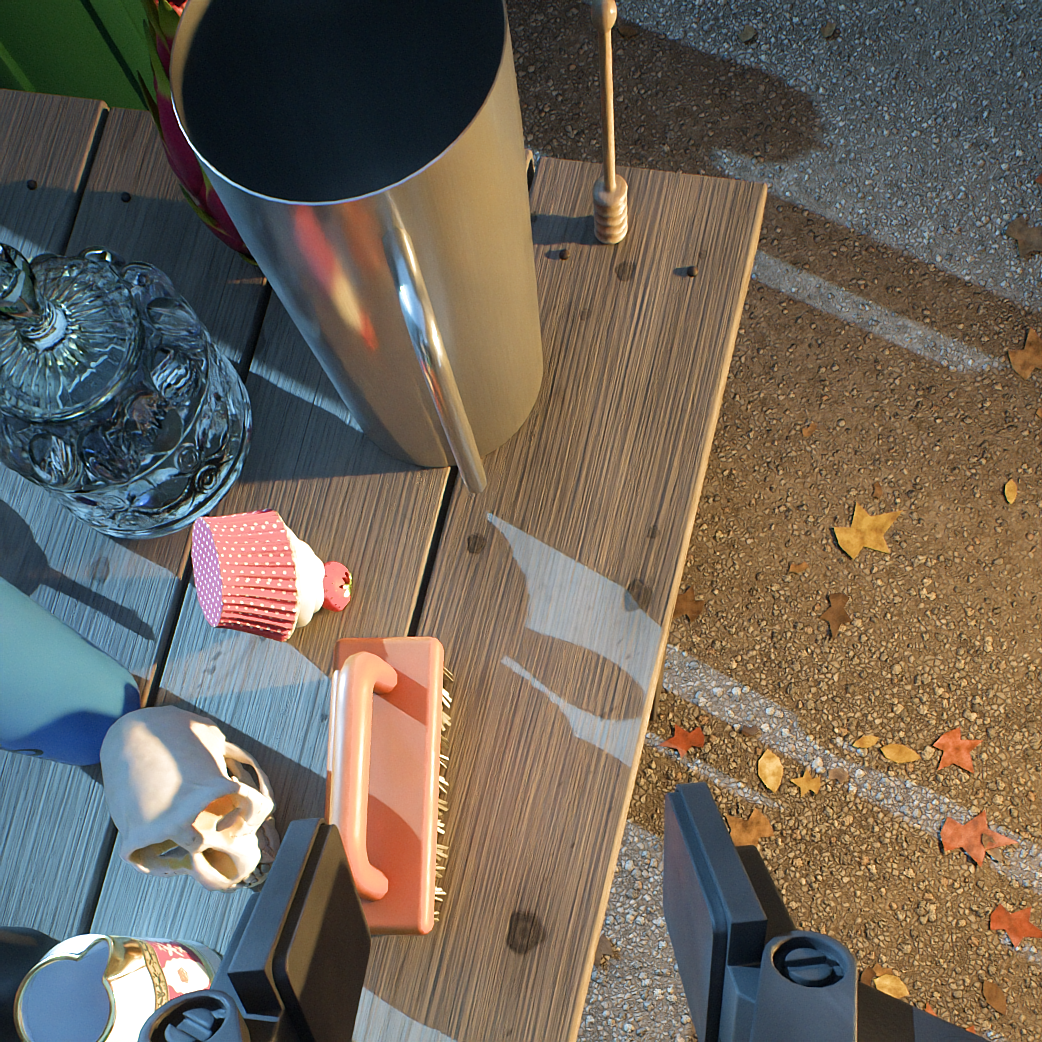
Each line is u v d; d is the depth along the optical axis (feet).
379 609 1.413
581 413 1.418
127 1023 1.094
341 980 0.403
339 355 1.160
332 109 1.149
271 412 1.476
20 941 1.311
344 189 1.252
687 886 0.383
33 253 1.563
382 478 1.440
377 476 1.442
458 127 1.175
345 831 1.082
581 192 1.466
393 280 0.942
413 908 1.208
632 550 1.382
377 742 1.242
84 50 3.283
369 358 1.142
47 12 3.134
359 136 1.195
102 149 1.574
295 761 1.397
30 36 3.203
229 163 1.064
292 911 0.353
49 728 1.235
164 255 1.534
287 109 1.114
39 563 1.487
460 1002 1.324
